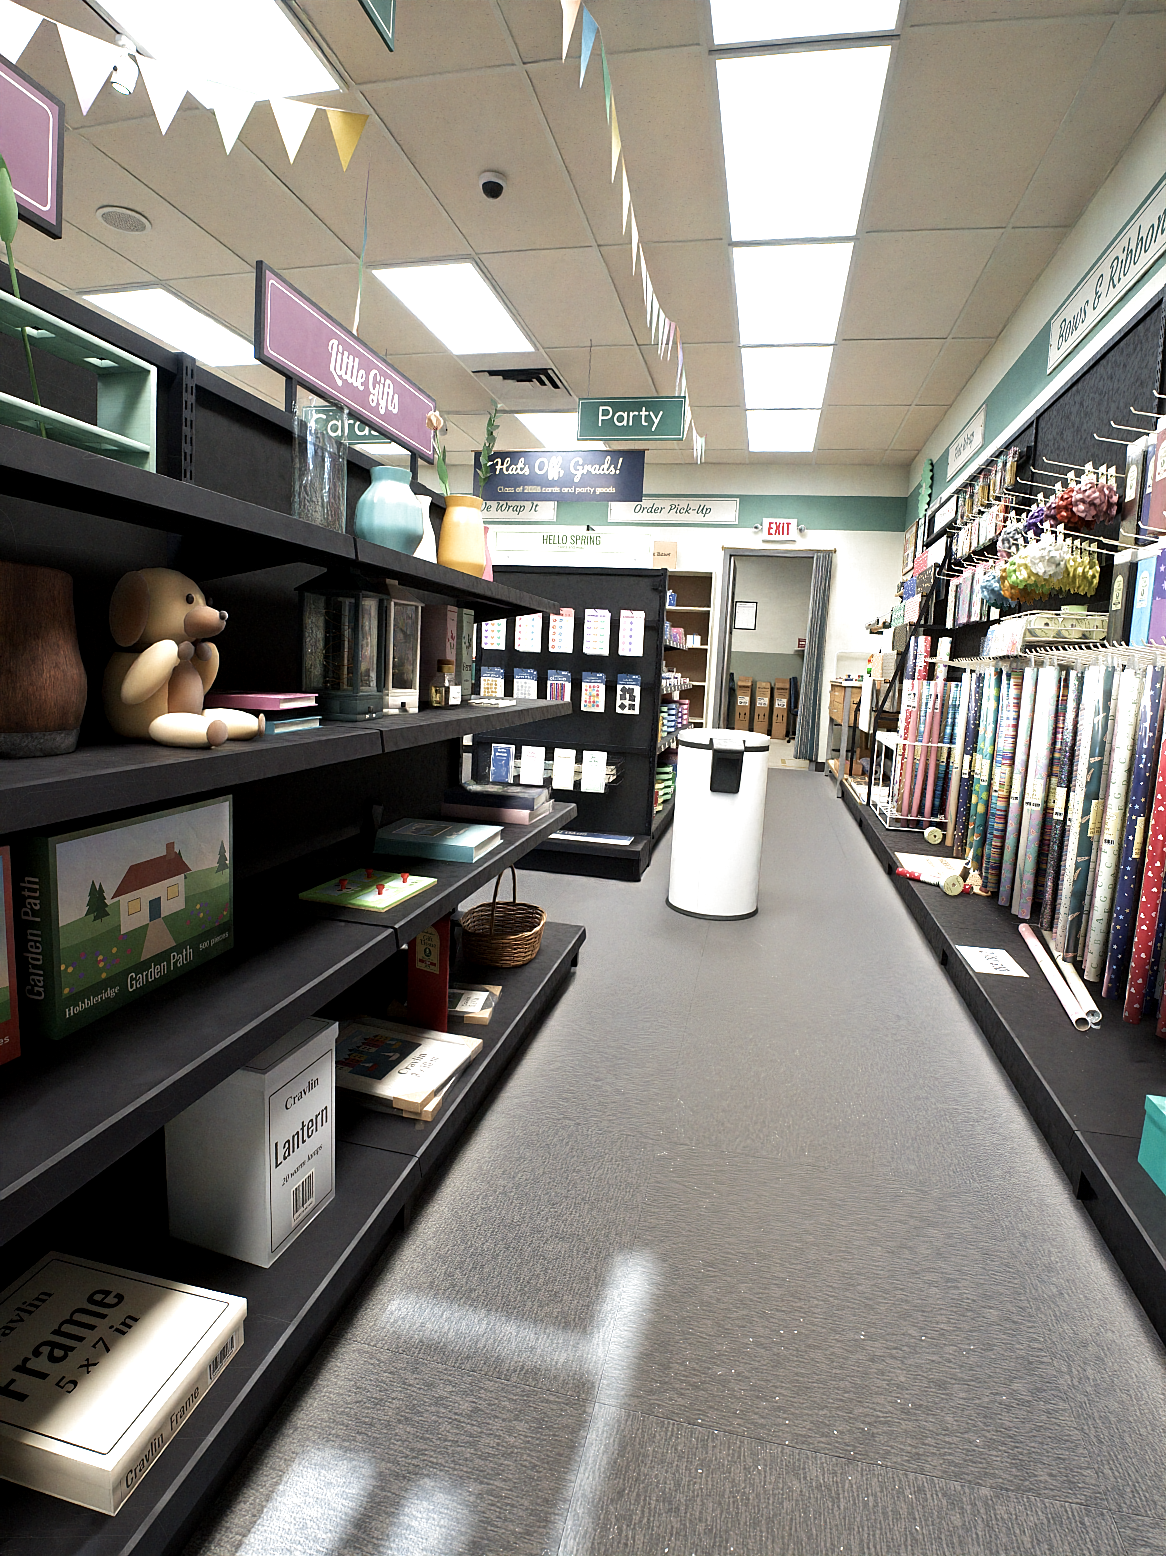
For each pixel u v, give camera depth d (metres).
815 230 3.488
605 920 2.969
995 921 2.668
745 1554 0.822
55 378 1.006
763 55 2.458
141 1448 0.716
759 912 3.160
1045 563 2.421
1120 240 2.791
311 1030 1.091
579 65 2.585
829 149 2.919
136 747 0.854
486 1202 1.382
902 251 3.649
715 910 3.032
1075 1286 1.229
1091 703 2.047
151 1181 1.155
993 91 2.571
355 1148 1.271
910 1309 1.177
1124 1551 0.824
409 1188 1.220
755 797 3.018
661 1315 1.151
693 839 3.041
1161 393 2.281
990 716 2.910
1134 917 1.998
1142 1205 1.202
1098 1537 0.840
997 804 2.728
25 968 0.813
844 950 2.765
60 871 0.806
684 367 5.294
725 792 2.964
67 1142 0.649
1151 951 1.661
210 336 5.039
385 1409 0.975
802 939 2.861
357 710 1.290
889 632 5.555
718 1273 1.239
